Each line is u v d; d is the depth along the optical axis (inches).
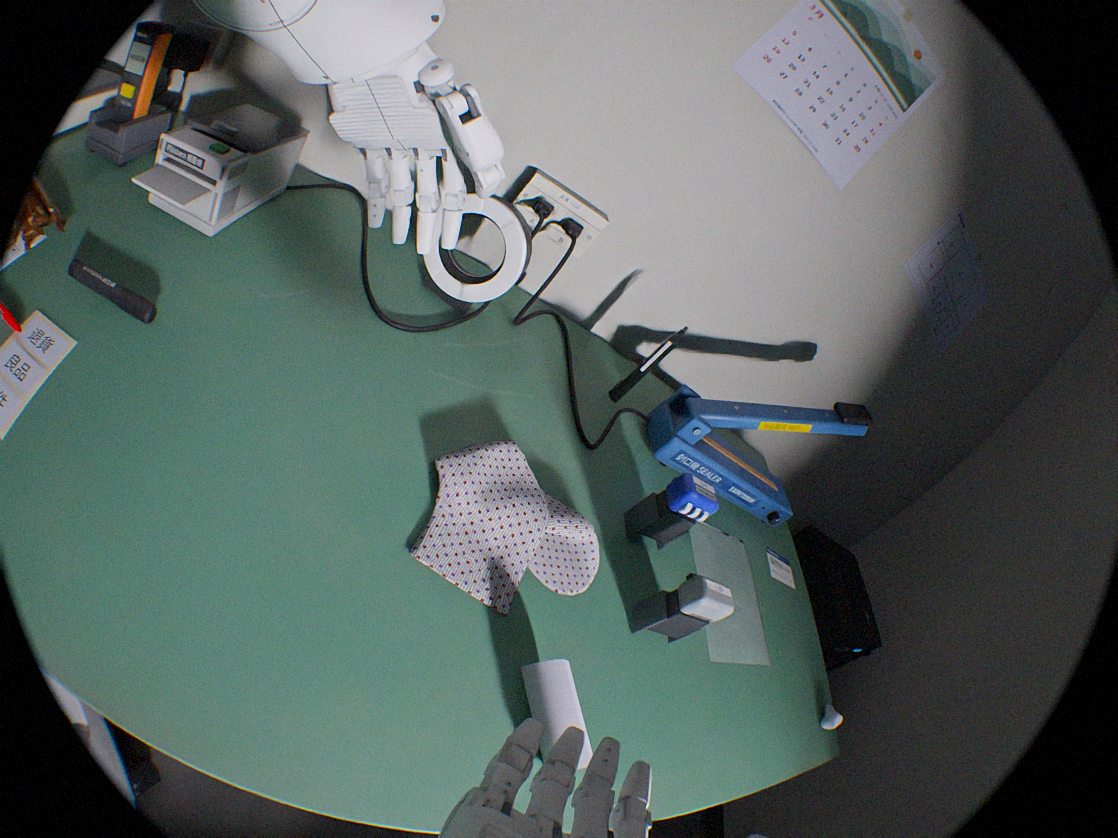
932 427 33.71
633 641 14.04
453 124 6.76
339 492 11.01
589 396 22.56
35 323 5.12
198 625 6.17
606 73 17.28
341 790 5.80
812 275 24.53
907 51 12.28
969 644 26.33
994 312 23.82
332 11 3.24
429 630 10.16
